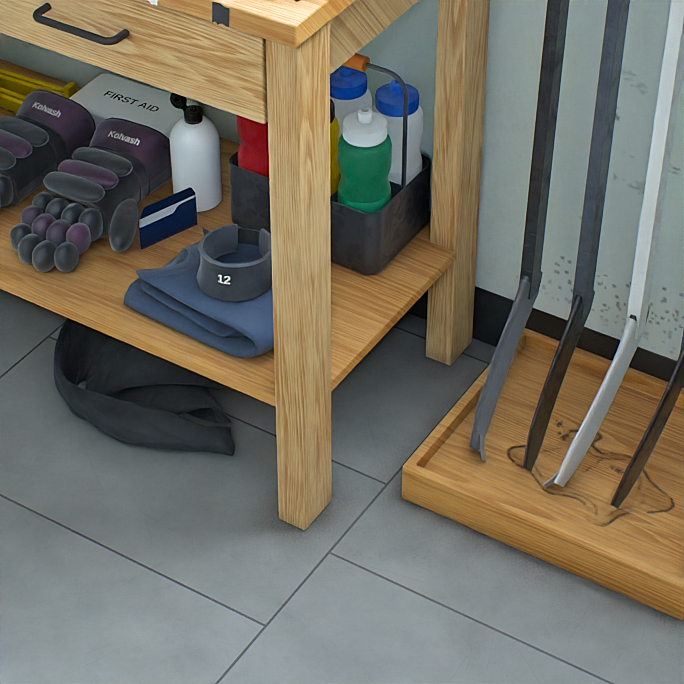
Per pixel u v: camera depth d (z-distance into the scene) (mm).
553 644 2329
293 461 2431
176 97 2674
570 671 2293
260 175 2612
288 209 2191
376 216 2537
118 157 2693
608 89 2339
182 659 2316
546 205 2509
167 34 2150
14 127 2761
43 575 2435
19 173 2715
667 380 2646
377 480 2573
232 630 2354
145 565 2447
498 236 2691
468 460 2552
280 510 2501
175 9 2105
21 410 2701
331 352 2463
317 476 2472
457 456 2559
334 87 2581
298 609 2381
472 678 2286
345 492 2554
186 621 2367
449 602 2388
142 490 2563
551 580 2417
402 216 2604
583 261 2488
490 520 2464
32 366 2782
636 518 2457
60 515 2525
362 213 2535
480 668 2299
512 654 2316
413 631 2349
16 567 2447
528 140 2569
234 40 2095
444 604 2385
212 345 2468
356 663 2307
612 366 2476
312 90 2114
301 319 2280
